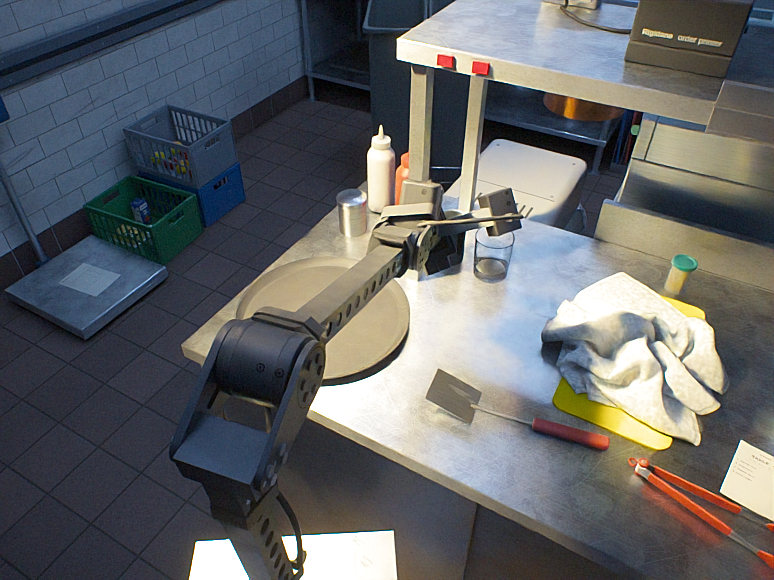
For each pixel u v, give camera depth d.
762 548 0.891
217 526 1.866
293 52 3.873
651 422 1.027
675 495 0.936
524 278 1.342
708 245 1.319
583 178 1.903
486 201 0.940
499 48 0.957
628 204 1.452
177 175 2.891
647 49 0.888
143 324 2.521
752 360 1.160
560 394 1.096
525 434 1.039
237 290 2.675
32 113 2.533
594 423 1.050
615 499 0.949
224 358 0.506
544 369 1.147
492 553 1.154
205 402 0.510
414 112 1.087
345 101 4.088
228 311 1.270
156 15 2.870
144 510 1.907
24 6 2.367
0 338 2.467
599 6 1.104
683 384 1.048
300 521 1.513
